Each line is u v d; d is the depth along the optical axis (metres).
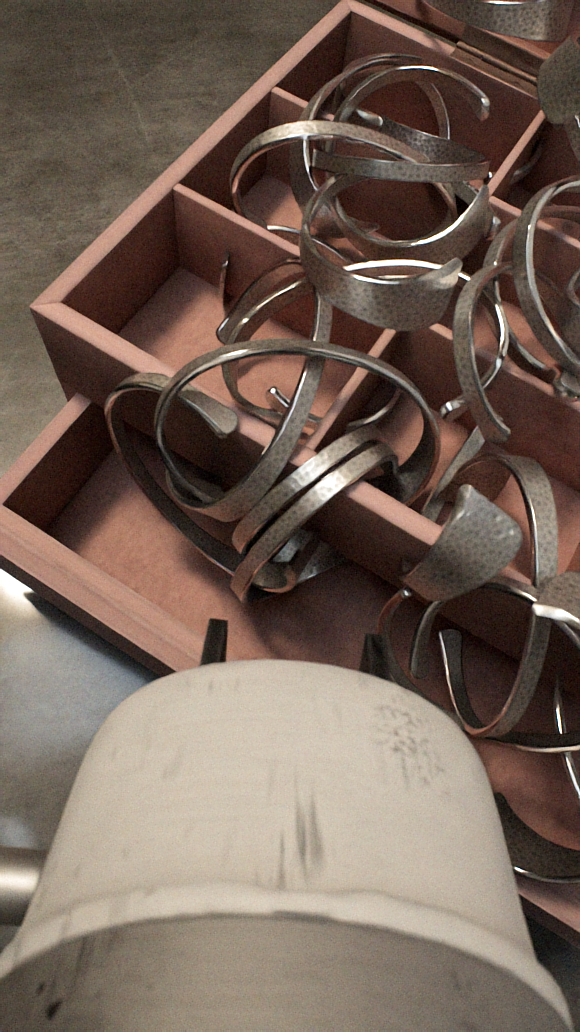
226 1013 0.061
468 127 0.259
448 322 0.239
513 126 0.249
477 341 0.237
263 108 0.229
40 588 0.216
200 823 0.093
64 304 0.191
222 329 0.211
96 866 0.091
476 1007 0.067
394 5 0.246
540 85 0.197
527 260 0.163
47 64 0.366
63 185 0.335
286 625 0.236
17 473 0.209
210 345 0.227
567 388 0.170
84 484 0.249
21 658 0.250
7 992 0.073
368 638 0.152
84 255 0.195
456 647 0.212
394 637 0.238
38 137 0.345
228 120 0.220
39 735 0.241
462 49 0.243
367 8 0.248
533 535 0.165
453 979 0.068
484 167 0.216
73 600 0.196
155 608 0.198
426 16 0.243
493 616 0.184
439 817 0.100
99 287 0.202
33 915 0.091
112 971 0.067
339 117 0.218
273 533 0.178
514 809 0.220
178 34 0.384
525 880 0.179
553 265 0.222
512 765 0.225
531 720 0.231
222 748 0.104
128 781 0.103
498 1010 0.068
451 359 0.201
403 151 0.194
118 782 0.104
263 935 0.067
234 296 0.235
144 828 0.094
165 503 0.217
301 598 0.240
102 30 0.380
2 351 0.297
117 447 0.202
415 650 0.179
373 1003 0.063
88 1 0.389
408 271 0.194
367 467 0.174
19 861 0.105
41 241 0.321
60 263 0.317
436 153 0.253
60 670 0.250
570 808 0.221
